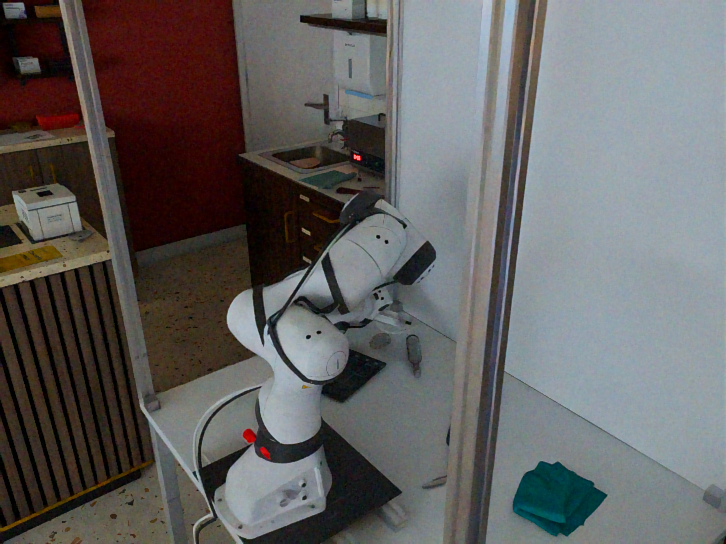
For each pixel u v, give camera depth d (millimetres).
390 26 1582
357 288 1111
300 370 1006
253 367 1649
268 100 3716
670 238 1182
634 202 1219
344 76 2889
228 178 4108
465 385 533
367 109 2999
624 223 1247
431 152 1626
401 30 1583
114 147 3265
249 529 1128
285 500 1143
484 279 475
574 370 1448
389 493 1213
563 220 1359
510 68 405
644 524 1196
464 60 1457
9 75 3116
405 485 1281
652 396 1305
